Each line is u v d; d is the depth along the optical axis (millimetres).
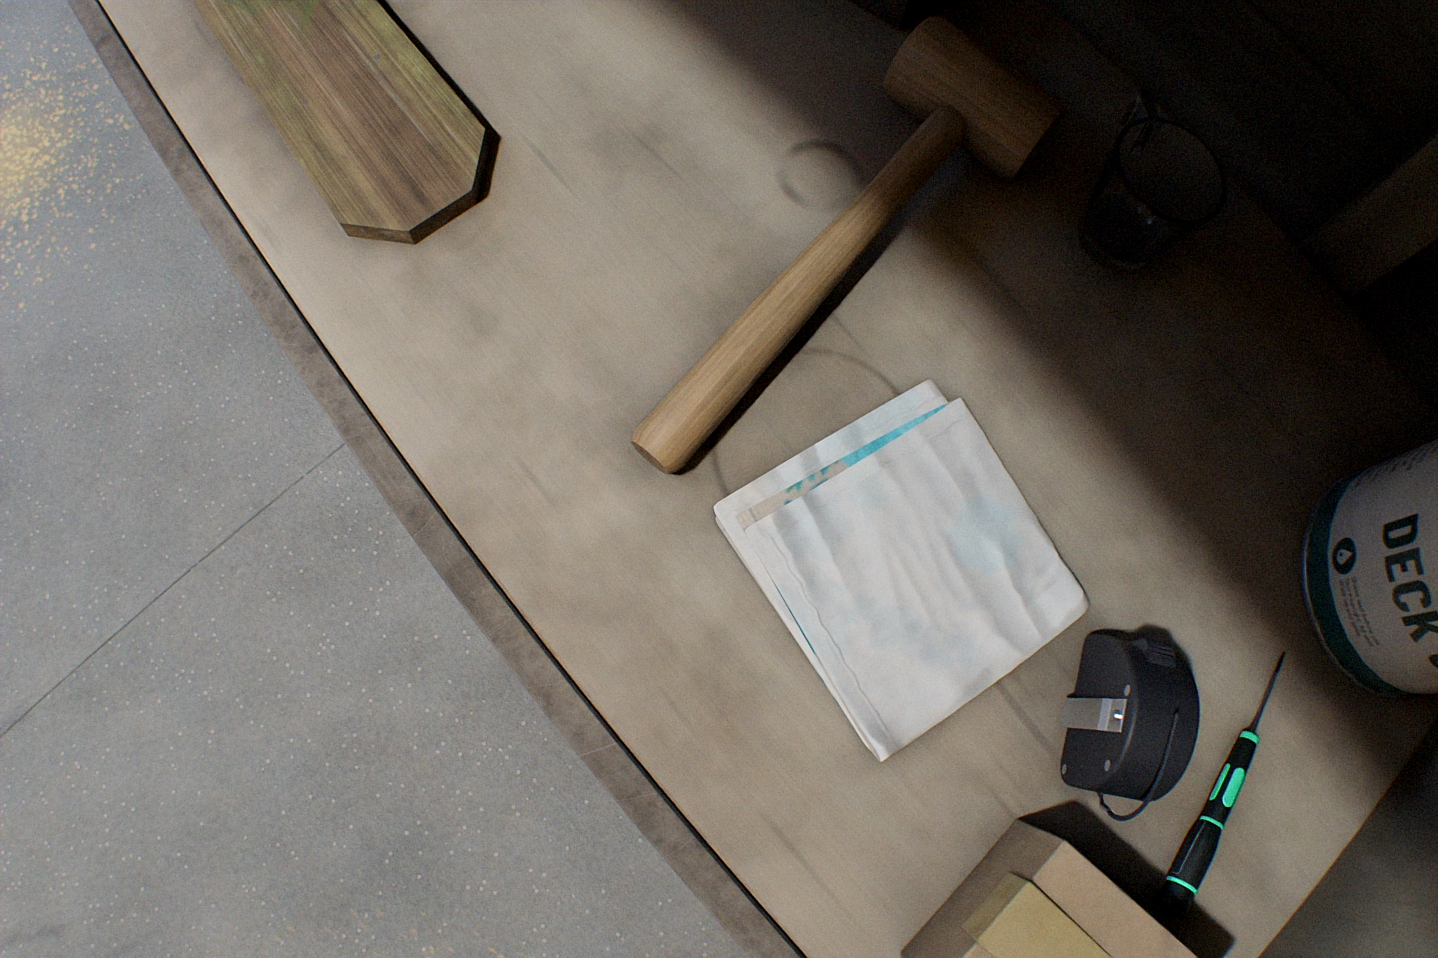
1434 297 462
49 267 653
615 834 563
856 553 413
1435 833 368
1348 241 452
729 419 432
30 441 613
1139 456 436
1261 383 451
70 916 524
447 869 552
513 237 453
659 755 391
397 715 576
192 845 545
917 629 405
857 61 493
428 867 552
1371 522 374
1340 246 459
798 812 386
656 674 400
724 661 402
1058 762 396
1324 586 404
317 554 602
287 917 537
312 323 437
